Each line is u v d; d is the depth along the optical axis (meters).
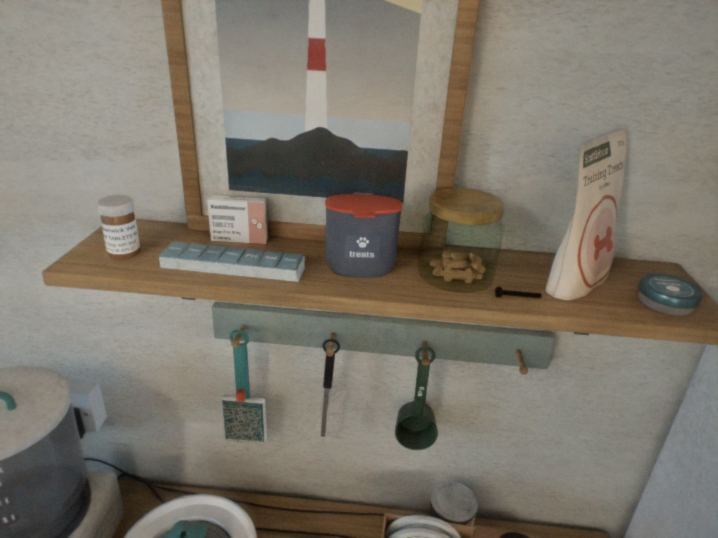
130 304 0.850
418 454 0.949
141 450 1.004
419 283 0.650
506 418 0.893
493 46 0.631
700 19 0.601
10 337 0.903
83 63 0.682
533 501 0.978
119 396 0.945
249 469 1.004
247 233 0.717
